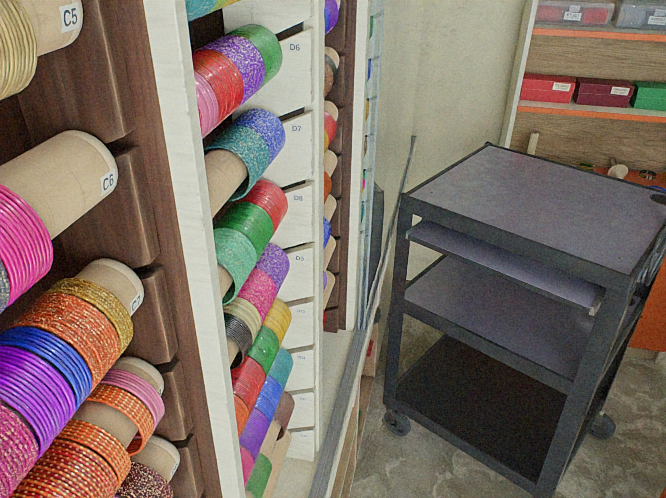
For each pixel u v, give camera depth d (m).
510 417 2.017
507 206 1.594
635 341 2.483
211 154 0.563
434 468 2.053
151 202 0.389
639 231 1.480
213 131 0.730
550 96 2.104
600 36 1.895
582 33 1.902
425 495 1.960
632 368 2.509
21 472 0.290
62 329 0.331
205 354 0.459
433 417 2.014
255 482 0.795
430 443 2.148
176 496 0.559
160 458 0.489
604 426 2.146
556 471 1.687
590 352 1.436
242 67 0.528
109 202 0.375
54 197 0.301
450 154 2.486
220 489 0.565
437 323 1.762
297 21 0.615
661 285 2.310
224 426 0.506
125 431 0.409
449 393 2.113
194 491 0.546
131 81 0.342
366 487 1.983
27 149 0.388
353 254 1.229
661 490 1.988
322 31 0.655
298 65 0.641
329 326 1.337
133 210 0.374
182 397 0.483
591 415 2.021
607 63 2.141
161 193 0.383
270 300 0.714
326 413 1.135
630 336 1.895
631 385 2.421
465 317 1.762
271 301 0.720
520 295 1.863
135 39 0.327
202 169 0.374
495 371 2.214
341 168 1.110
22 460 0.288
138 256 0.396
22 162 0.302
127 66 0.337
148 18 0.317
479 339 1.673
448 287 1.898
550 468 1.698
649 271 1.327
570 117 2.277
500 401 2.082
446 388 2.134
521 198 1.638
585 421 2.005
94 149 0.338
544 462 1.704
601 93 2.056
